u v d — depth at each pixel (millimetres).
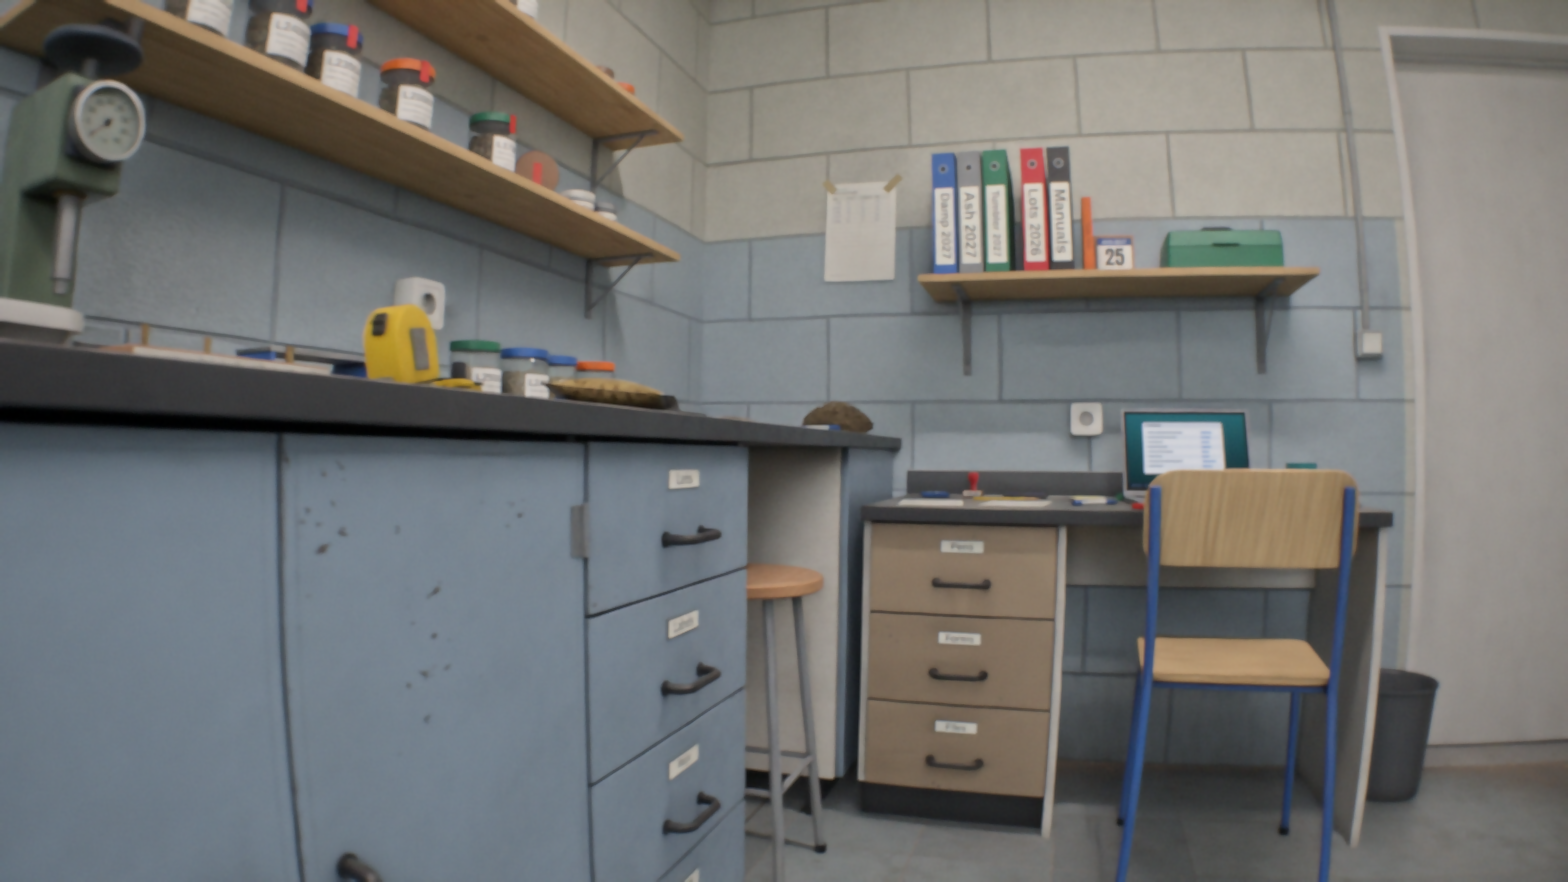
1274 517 1350
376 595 615
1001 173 2105
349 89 1118
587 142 2024
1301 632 2080
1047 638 1789
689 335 2596
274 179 1163
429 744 663
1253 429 2146
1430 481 2098
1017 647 1810
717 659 1250
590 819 909
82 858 369
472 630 724
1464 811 1613
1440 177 2094
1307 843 1605
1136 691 1794
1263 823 1739
